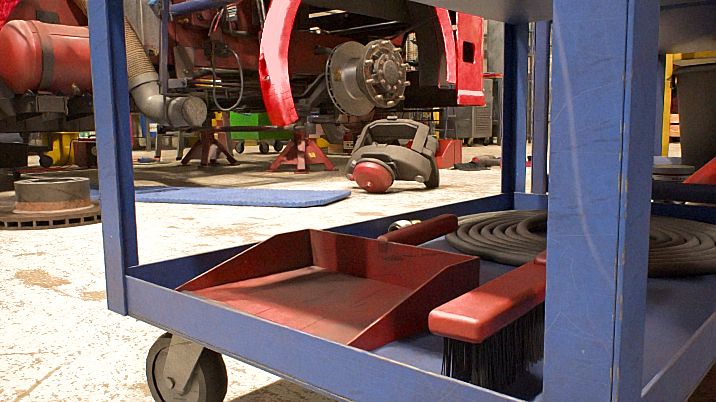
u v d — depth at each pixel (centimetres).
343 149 584.2
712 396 66.8
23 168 460.0
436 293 51.6
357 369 37.2
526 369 42.3
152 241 161.5
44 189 190.7
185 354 59.1
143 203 241.2
